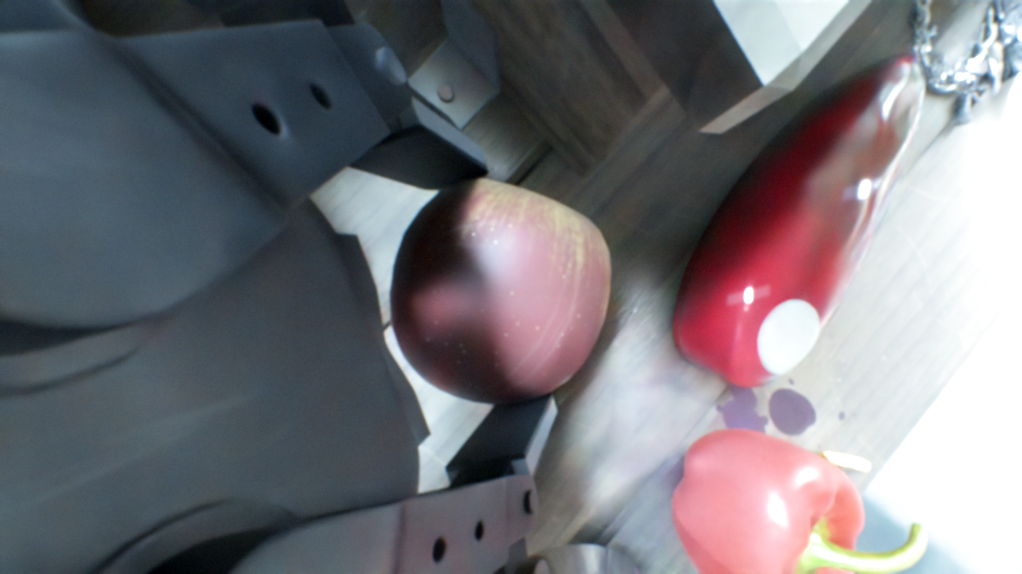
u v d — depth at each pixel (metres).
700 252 0.153
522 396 0.098
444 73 0.125
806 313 0.131
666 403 0.181
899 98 0.142
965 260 0.228
